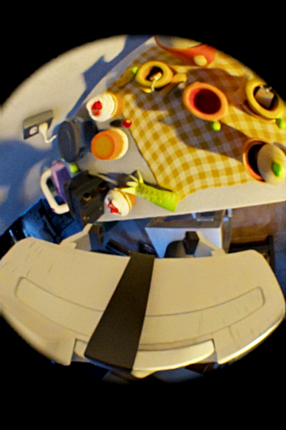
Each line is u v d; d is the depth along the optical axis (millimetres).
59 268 54
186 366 741
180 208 260
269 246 713
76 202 303
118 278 57
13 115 110
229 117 110
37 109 179
